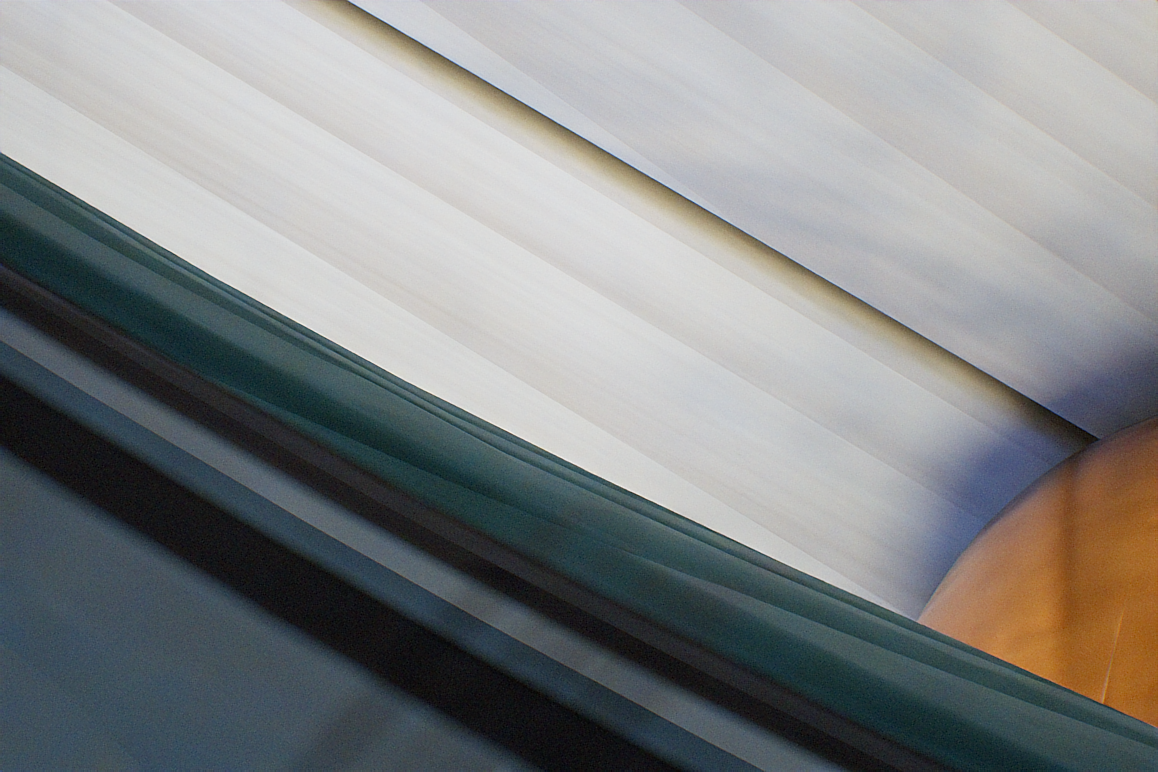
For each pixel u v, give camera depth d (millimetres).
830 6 336
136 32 366
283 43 362
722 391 389
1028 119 341
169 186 386
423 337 396
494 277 383
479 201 374
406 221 380
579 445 404
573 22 347
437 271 385
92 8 365
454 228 378
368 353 401
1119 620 330
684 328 381
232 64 366
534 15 348
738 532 409
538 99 358
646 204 367
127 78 373
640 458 403
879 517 400
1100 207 348
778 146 354
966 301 365
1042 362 370
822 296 372
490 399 402
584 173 366
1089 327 363
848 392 383
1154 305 358
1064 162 344
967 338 370
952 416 381
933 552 402
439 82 360
